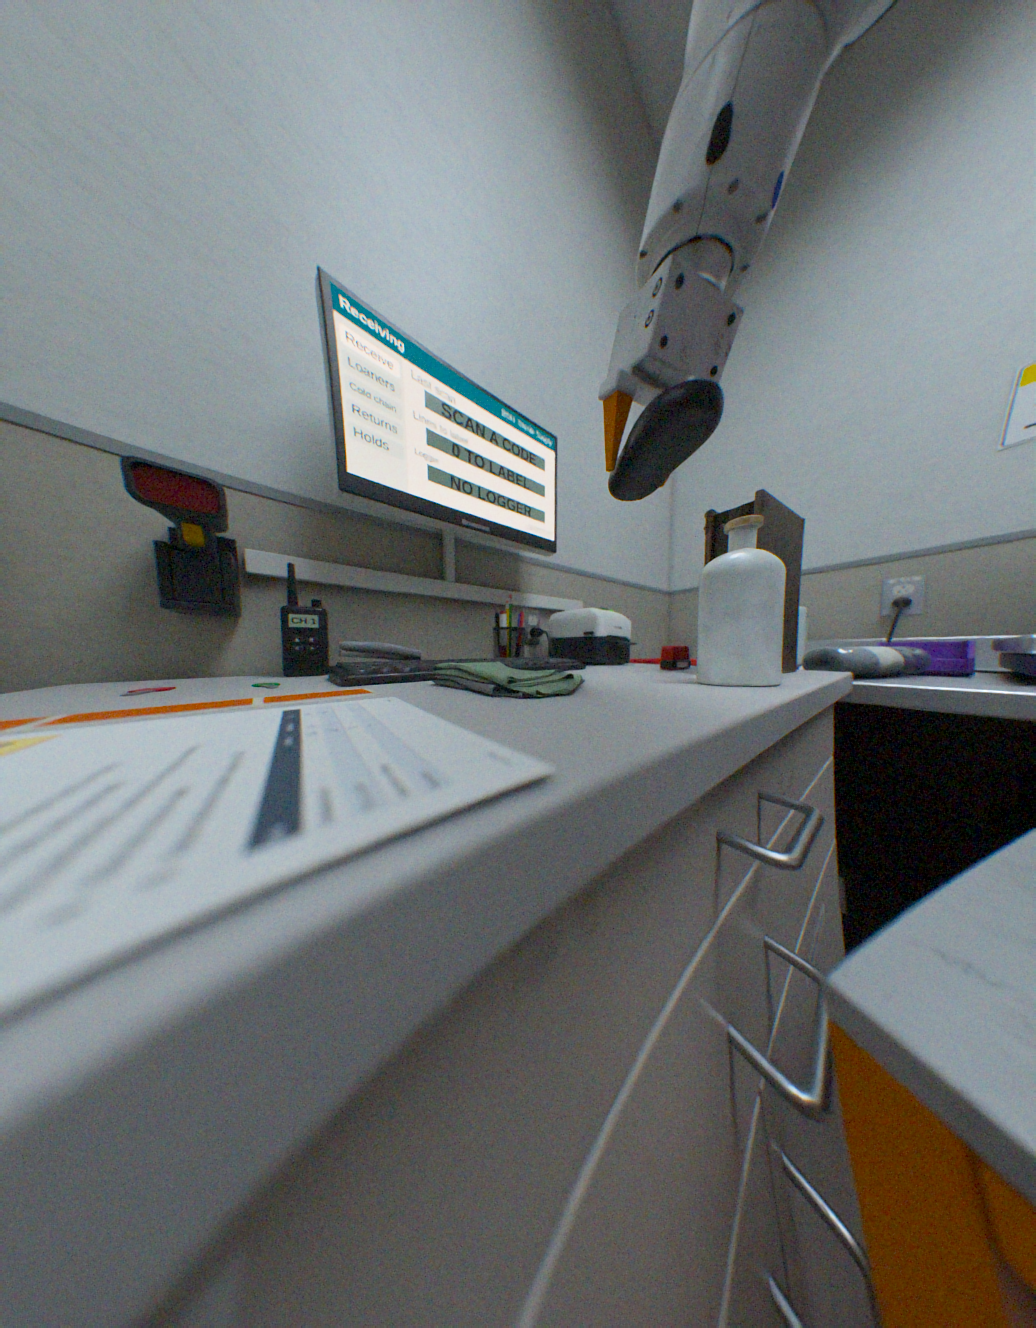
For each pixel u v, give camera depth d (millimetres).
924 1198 124
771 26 205
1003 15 956
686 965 188
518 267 861
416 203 696
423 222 704
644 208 1204
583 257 1017
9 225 426
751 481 1230
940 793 932
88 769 118
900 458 972
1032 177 891
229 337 517
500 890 75
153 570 465
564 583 1011
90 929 51
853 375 1047
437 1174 89
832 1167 387
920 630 940
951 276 944
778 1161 275
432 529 719
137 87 489
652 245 251
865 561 1010
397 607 672
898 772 979
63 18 464
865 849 1038
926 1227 125
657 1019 169
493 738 145
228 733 158
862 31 224
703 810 205
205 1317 64
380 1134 80
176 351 485
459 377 596
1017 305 878
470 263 773
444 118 736
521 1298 109
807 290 1139
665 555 1447
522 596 871
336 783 95
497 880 74
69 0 468
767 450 1195
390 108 671
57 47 459
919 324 969
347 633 612
